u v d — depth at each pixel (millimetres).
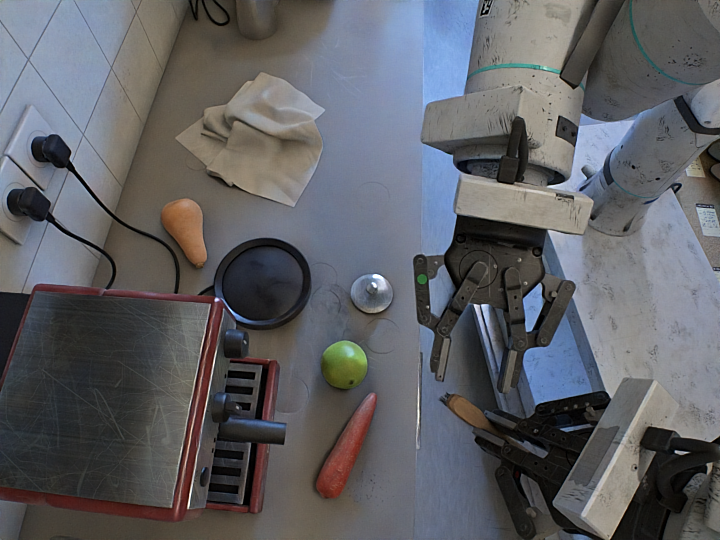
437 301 1745
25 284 631
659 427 257
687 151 752
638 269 947
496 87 359
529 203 316
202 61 1011
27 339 448
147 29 910
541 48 347
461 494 1473
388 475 669
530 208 317
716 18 265
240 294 767
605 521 239
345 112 946
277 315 754
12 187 581
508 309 389
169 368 437
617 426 259
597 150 1073
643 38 320
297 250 792
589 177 1002
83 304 464
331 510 650
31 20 598
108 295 471
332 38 1037
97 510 391
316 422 700
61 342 447
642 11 313
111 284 788
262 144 889
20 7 576
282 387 722
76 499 392
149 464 402
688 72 316
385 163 893
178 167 892
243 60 1010
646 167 814
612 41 351
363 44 1029
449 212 1902
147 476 398
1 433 411
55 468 399
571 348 1411
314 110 946
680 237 978
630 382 275
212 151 905
